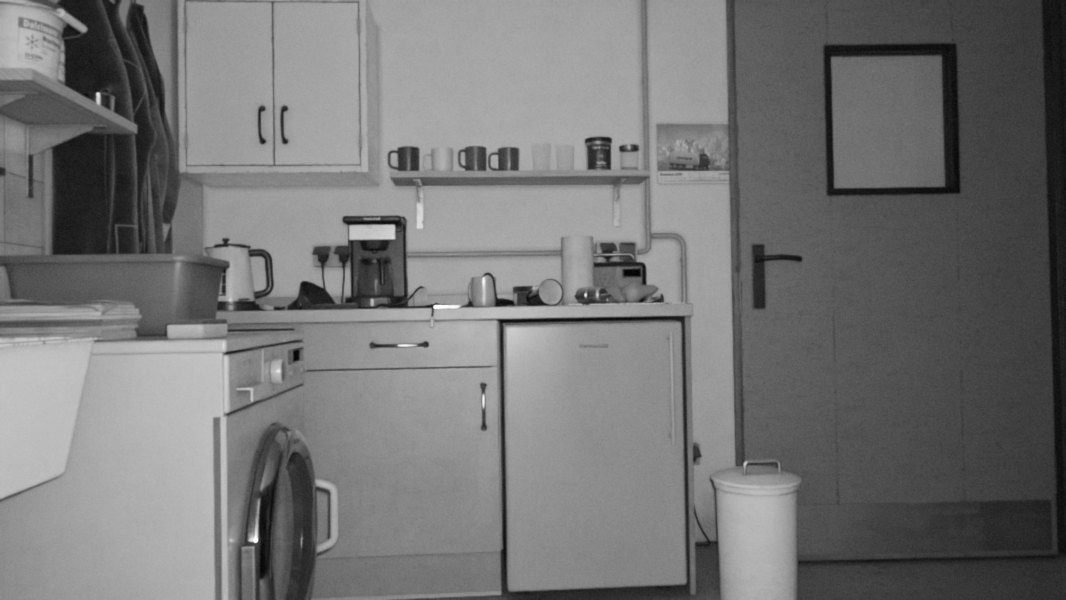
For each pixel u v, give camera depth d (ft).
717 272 10.336
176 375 4.348
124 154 6.395
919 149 10.545
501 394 9.205
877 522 9.329
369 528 8.176
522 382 8.176
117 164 6.371
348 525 8.163
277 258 9.972
